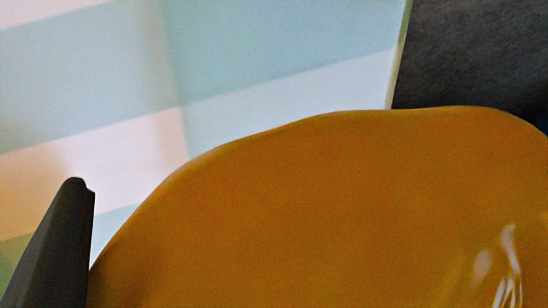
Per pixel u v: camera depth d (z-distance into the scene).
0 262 0.388
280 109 0.338
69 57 0.277
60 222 0.118
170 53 0.289
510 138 0.119
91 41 0.274
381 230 0.112
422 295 0.110
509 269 0.114
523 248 0.115
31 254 0.121
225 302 0.111
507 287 0.114
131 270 0.119
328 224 0.112
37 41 0.267
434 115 0.123
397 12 0.303
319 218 0.112
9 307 0.119
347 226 0.112
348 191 0.114
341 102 0.345
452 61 2.728
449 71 2.775
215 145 0.349
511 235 0.115
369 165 0.116
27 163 0.324
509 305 0.115
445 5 2.457
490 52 2.741
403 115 0.123
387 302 0.110
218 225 0.114
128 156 0.339
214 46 0.292
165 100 0.312
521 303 0.116
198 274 0.112
